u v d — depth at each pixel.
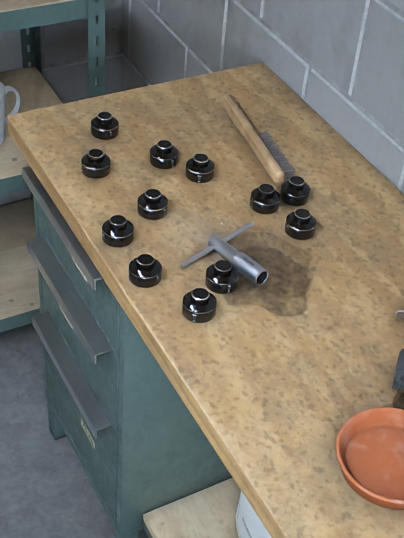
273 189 1.583
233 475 1.232
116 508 1.941
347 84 1.739
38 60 2.499
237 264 1.464
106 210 1.566
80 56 2.588
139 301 1.413
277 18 1.889
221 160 1.698
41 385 2.425
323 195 1.645
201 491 2.010
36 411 2.362
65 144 1.696
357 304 1.446
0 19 1.905
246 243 1.533
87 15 1.997
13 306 2.458
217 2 2.088
